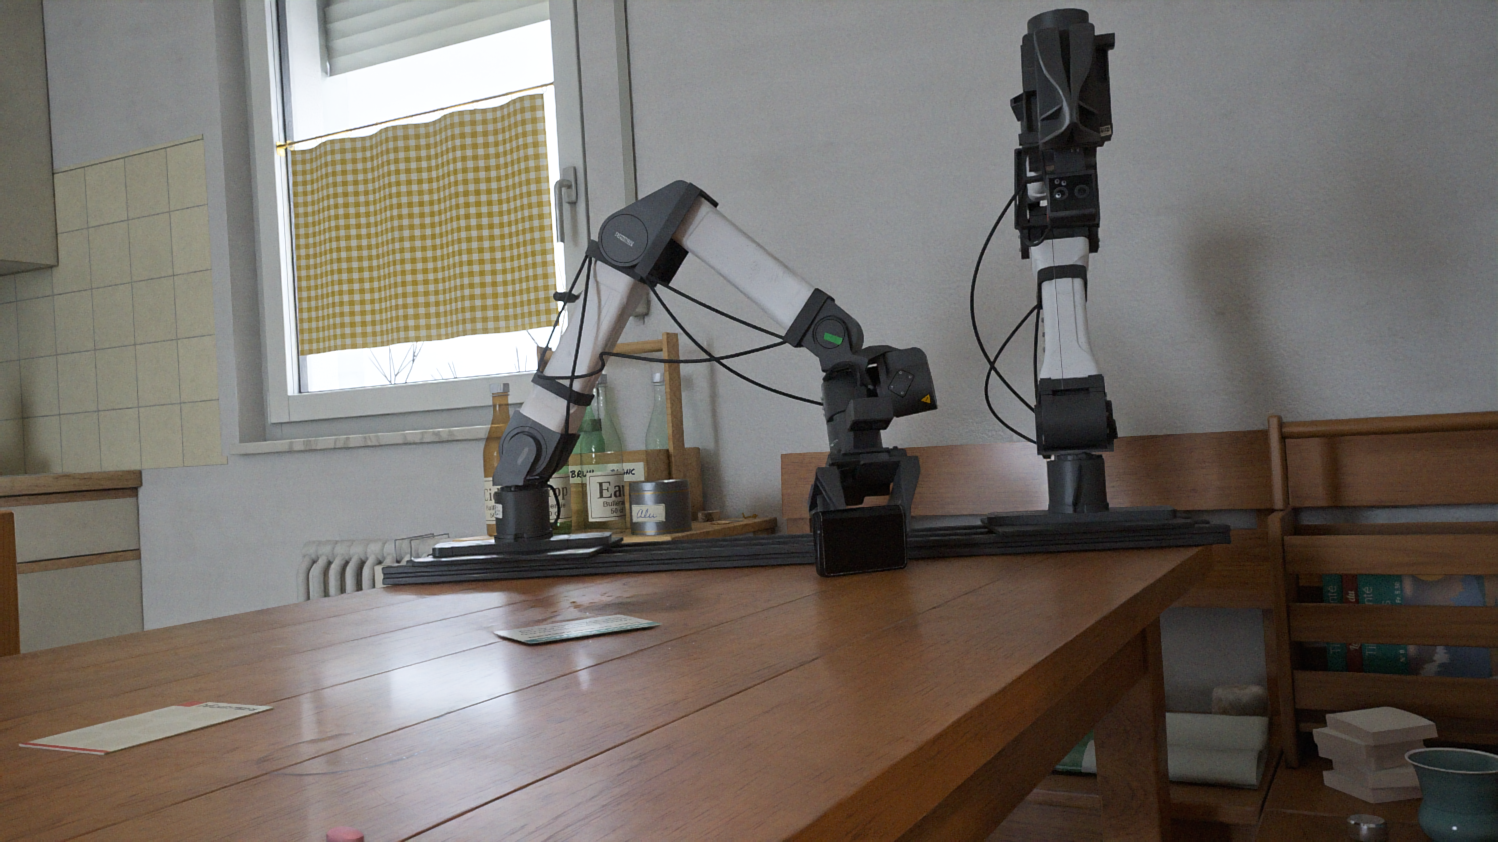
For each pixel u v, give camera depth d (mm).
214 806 504
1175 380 1820
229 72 2827
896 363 1311
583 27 2319
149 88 2911
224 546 2815
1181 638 1821
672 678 715
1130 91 1845
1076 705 1004
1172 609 1827
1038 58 1069
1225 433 1743
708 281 2197
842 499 1222
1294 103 1740
